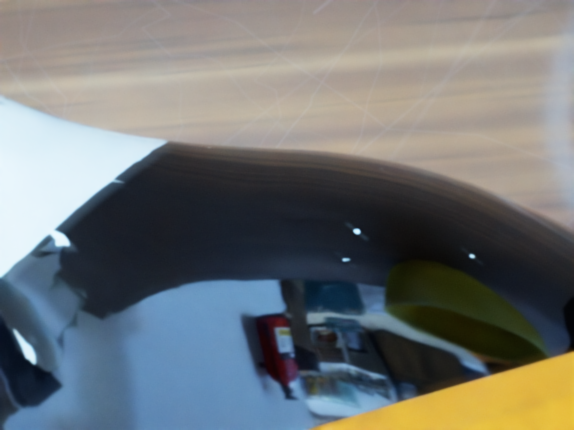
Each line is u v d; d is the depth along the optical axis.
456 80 0.234
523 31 0.231
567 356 0.054
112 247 0.097
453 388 0.055
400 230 0.096
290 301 0.090
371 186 0.101
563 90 0.236
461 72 0.233
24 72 0.229
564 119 0.239
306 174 0.102
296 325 0.089
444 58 0.232
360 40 0.230
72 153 0.106
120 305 0.093
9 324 0.096
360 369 0.087
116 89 0.231
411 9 0.228
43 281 0.097
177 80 0.231
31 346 0.094
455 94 0.235
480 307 0.091
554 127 0.239
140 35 0.227
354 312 0.090
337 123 0.236
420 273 0.093
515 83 0.235
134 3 0.224
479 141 0.240
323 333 0.089
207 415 0.087
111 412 0.089
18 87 0.230
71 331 0.093
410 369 0.087
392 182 0.102
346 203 0.098
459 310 0.091
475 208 0.101
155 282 0.093
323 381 0.087
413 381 0.087
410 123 0.237
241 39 0.228
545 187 0.245
